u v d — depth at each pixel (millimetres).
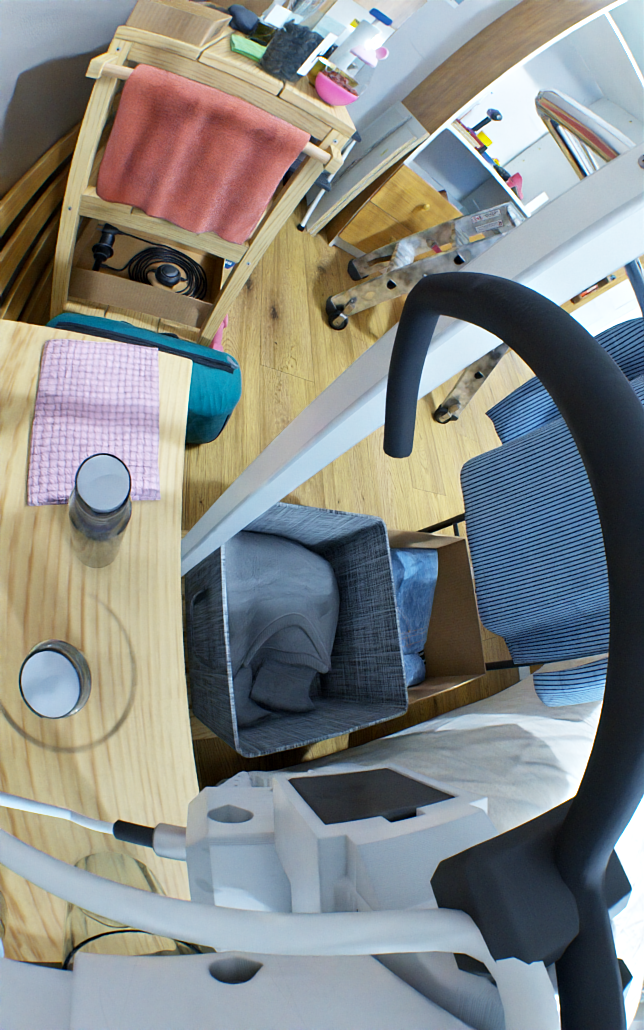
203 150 355
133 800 172
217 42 294
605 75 737
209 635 496
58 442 203
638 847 711
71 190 369
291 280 1291
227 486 893
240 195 438
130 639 209
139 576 225
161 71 230
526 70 945
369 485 1209
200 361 674
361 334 1456
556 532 623
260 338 1102
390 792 59
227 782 125
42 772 143
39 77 199
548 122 111
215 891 56
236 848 62
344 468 1161
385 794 58
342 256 1592
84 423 220
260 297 1158
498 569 709
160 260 775
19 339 199
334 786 64
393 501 1259
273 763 743
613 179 73
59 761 153
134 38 184
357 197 1400
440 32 825
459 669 883
